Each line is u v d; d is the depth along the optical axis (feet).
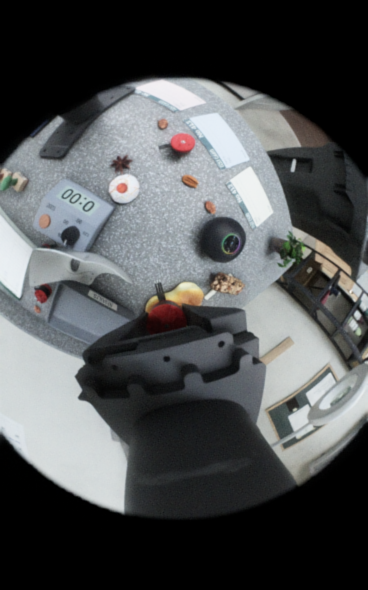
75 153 0.258
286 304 3.903
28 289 0.621
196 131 0.334
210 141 0.388
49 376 0.637
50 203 0.311
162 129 0.308
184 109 0.197
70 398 0.668
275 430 1.974
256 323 4.396
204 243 0.720
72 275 0.626
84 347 1.080
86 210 0.431
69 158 0.263
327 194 0.731
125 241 0.704
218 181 0.582
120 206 0.569
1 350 0.324
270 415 2.415
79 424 0.551
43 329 0.788
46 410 0.413
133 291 0.937
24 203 0.278
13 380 0.310
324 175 0.573
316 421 0.286
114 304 0.901
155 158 0.437
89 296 0.743
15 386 0.297
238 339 0.166
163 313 0.379
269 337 3.835
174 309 0.359
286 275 3.410
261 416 2.585
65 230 0.391
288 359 3.049
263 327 4.147
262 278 1.206
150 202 0.600
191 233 0.776
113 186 0.440
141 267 0.839
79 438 0.444
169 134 0.340
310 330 2.923
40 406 0.393
